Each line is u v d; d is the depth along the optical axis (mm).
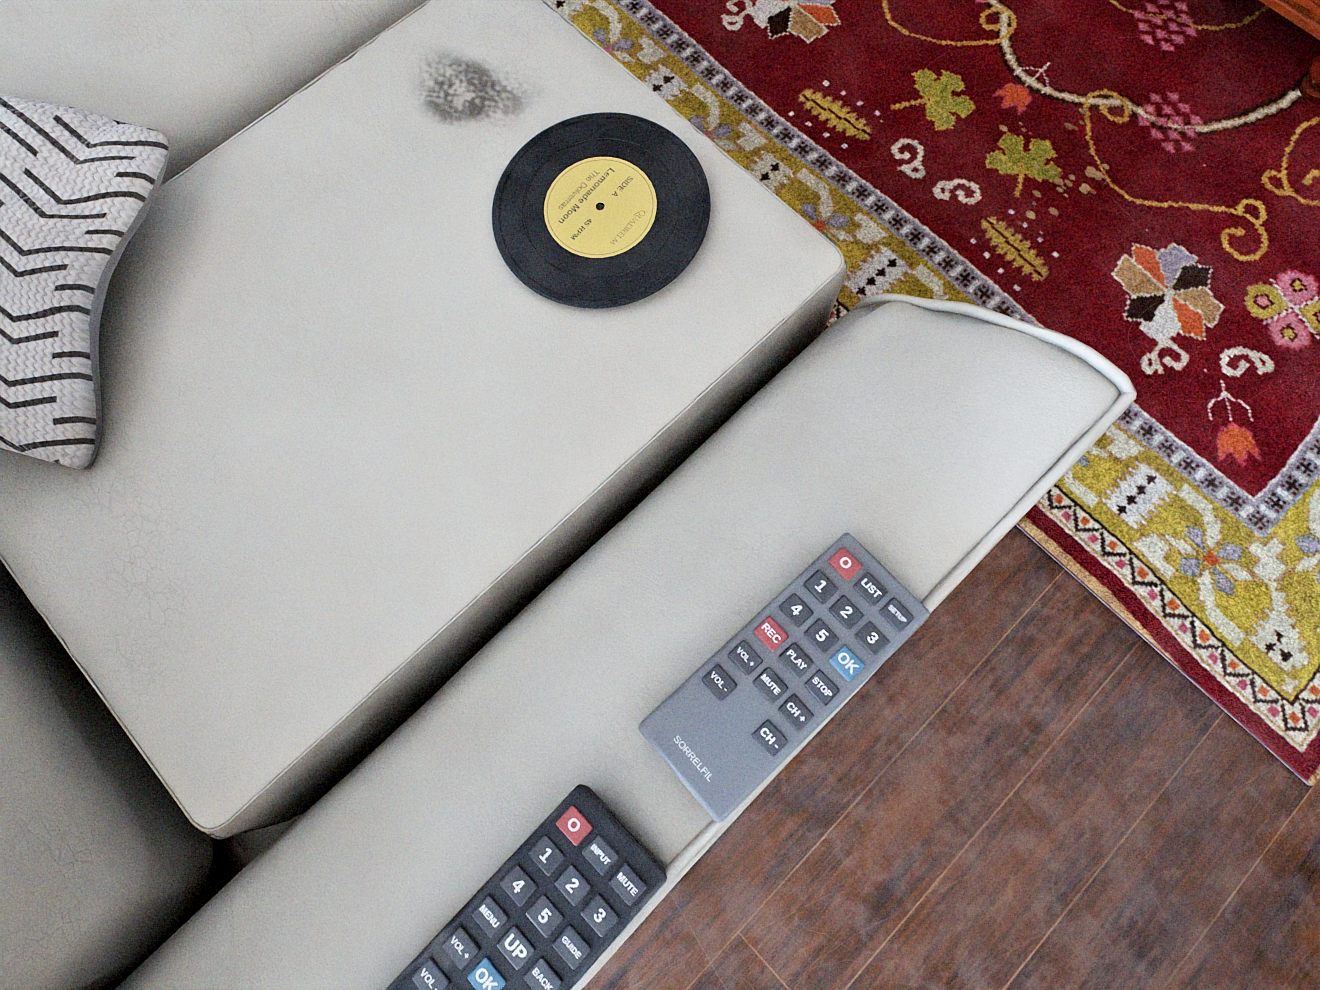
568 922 380
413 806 465
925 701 997
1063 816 957
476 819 440
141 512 561
